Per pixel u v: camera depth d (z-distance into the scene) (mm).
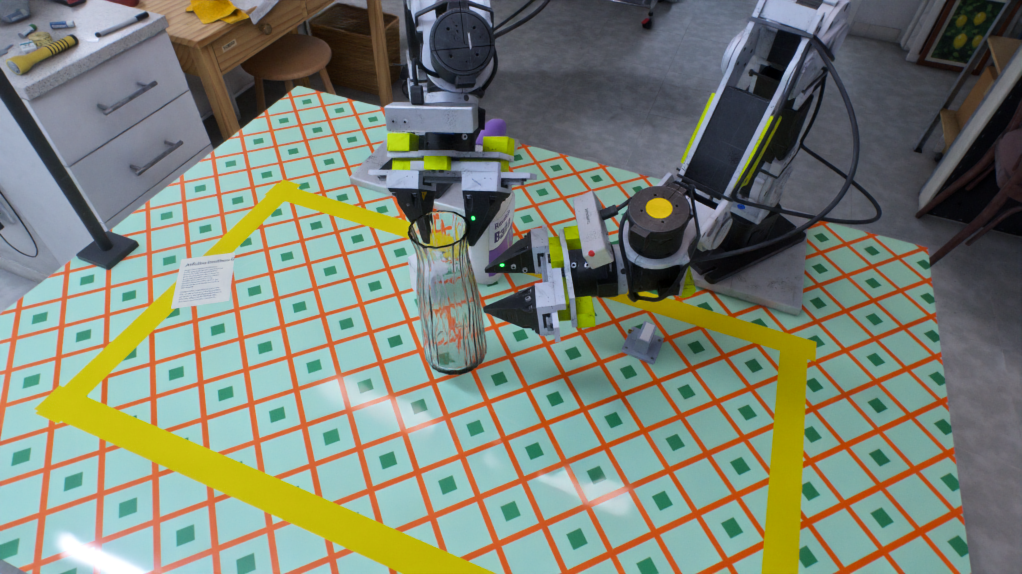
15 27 1454
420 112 586
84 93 1411
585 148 2654
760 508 689
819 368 827
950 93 2511
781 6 604
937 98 3047
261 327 844
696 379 807
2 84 721
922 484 716
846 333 871
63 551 635
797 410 779
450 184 1044
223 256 935
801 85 623
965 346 1957
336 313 865
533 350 831
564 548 651
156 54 1555
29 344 812
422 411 760
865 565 651
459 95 639
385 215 1015
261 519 662
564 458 723
